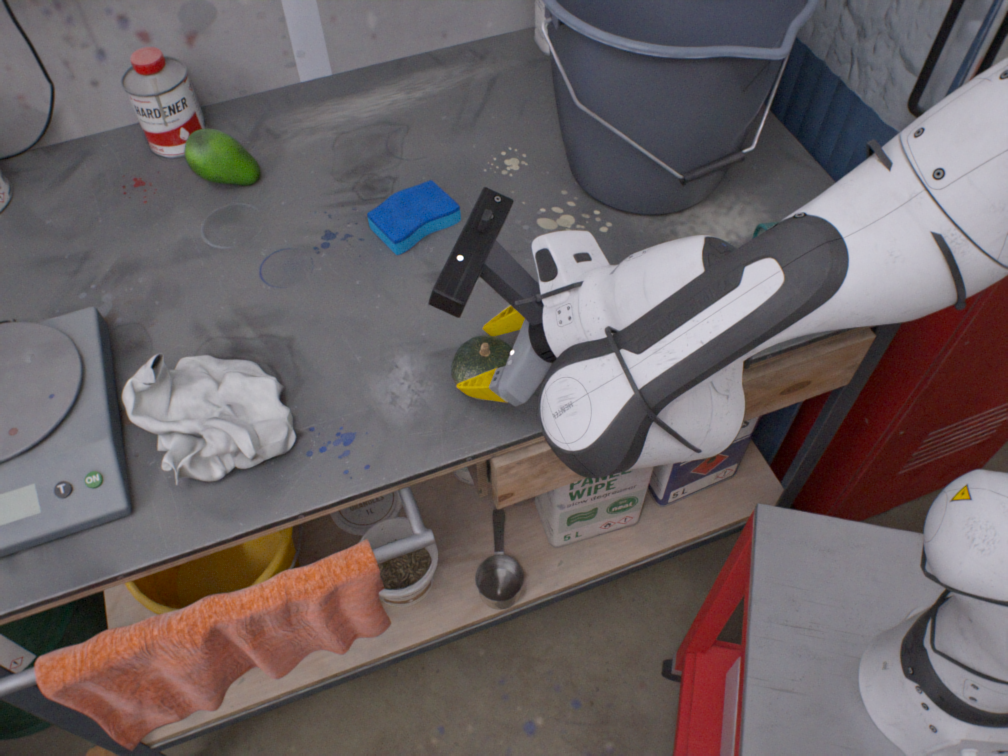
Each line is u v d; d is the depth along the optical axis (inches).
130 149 45.00
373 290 38.66
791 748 33.39
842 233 19.26
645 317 22.08
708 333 20.74
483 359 33.81
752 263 20.12
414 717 61.18
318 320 37.69
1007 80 17.36
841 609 36.67
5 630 51.79
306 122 45.96
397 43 48.62
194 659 31.98
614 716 60.92
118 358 36.68
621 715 60.95
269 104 46.99
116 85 44.35
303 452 33.69
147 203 42.46
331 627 34.79
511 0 49.11
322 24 45.98
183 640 30.70
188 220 41.66
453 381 35.57
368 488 32.68
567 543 55.40
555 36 34.97
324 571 31.70
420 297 38.35
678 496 56.60
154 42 43.30
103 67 43.32
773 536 38.77
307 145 44.81
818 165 43.05
